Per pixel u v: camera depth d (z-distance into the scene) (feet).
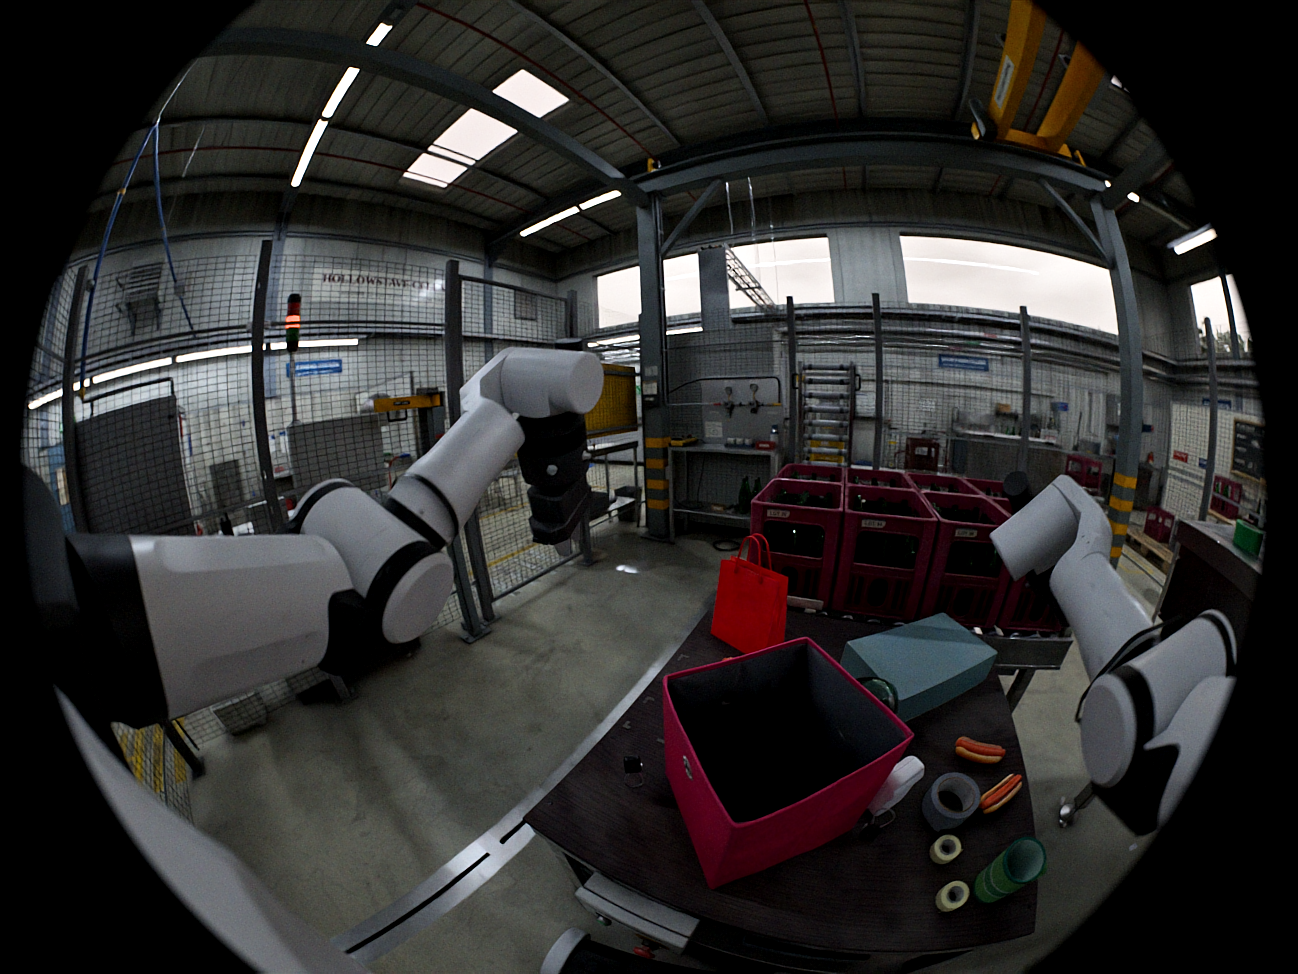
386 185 12.373
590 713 4.723
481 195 16.282
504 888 1.978
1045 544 0.729
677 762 1.491
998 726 1.498
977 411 14.989
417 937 1.089
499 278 22.937
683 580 8.855
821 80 7.318
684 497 11.781
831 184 15.445
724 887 1.065
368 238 14.016
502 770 3.580
